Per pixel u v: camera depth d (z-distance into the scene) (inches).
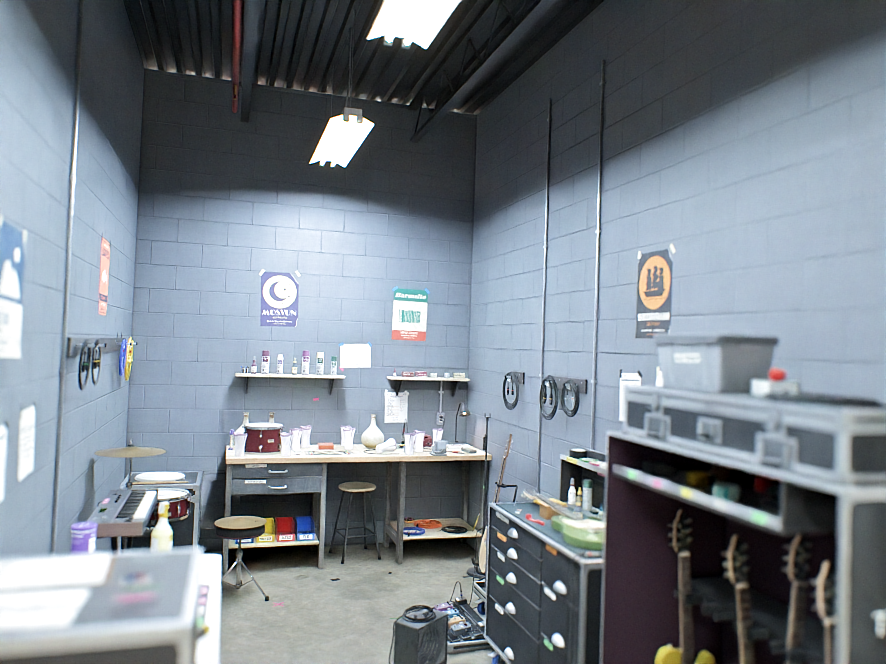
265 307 243.87
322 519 223.30
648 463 114.68
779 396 86.77
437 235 262.88
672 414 103.52
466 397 265.08
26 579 68.28
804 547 94.78
